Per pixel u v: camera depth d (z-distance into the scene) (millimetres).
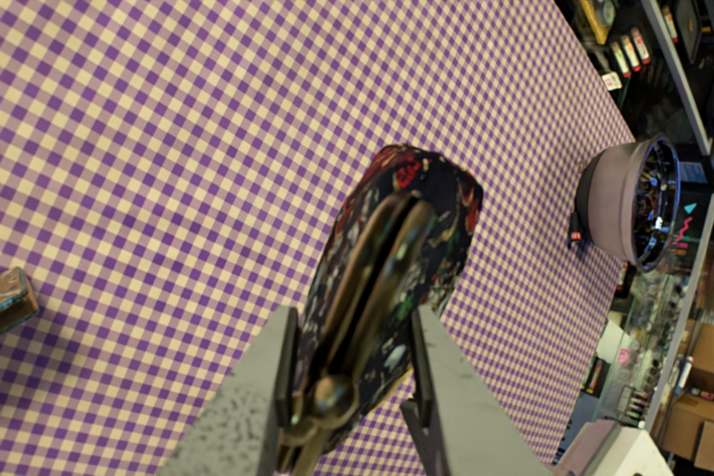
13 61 306
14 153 315
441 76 568
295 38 442
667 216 830
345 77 484
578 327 901
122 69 353
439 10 551
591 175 765
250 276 451
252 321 459
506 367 754
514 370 771
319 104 470
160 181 386
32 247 332
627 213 700
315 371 116
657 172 825
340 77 480
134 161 371
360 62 493
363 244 104
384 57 511
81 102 339
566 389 915
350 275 105
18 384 336
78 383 364
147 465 410
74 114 337
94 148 350
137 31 355
